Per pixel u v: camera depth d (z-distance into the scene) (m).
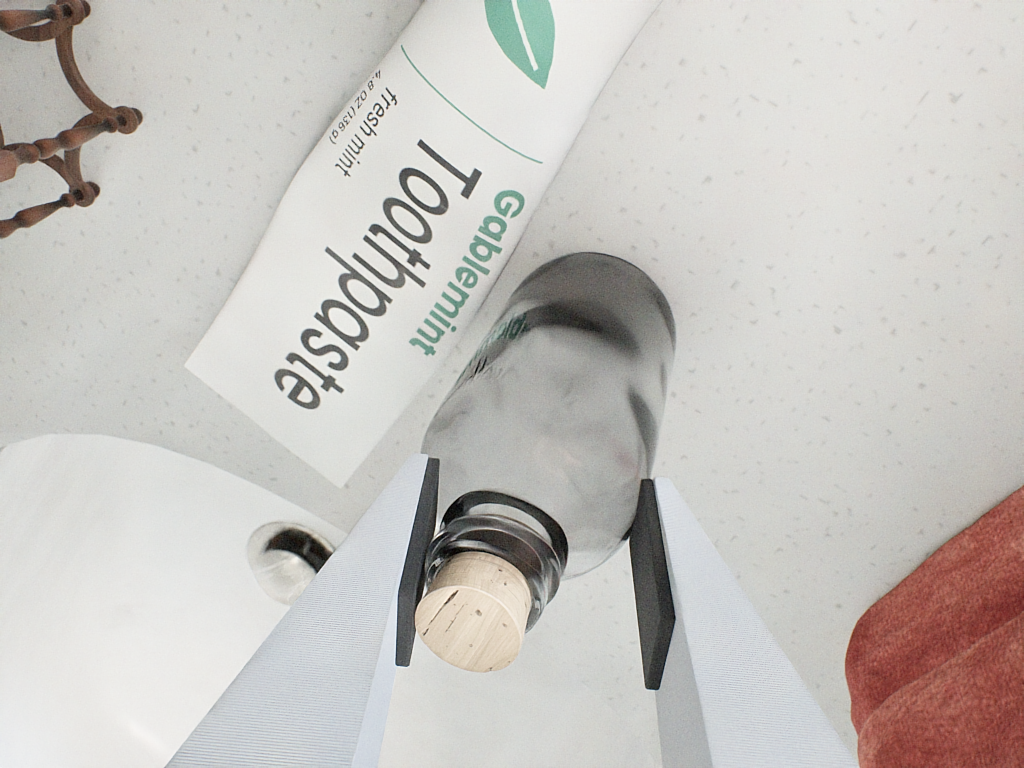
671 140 0.185
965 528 0.210
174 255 0.227
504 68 0.156
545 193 0.183
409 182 0.184
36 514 0.422
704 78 0.178
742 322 0.199
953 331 0.189
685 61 0.177
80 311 0.243
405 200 0.188
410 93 0.171
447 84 0.165
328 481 0.250
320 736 0.092
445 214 0.186
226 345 0.231
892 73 0.169
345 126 0.187
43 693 0.533
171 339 0.240
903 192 0.179
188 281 0.230
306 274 0.214
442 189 0.181
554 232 0.200
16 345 0.254
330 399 0.228
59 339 0.249
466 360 0.221
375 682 0.102
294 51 0.195
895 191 0.179
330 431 0.233
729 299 0.198
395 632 0.120
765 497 0.219
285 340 0.224
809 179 0.182
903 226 0.182
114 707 0.576
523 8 0.148
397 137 0.179
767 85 0.175
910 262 0.185
